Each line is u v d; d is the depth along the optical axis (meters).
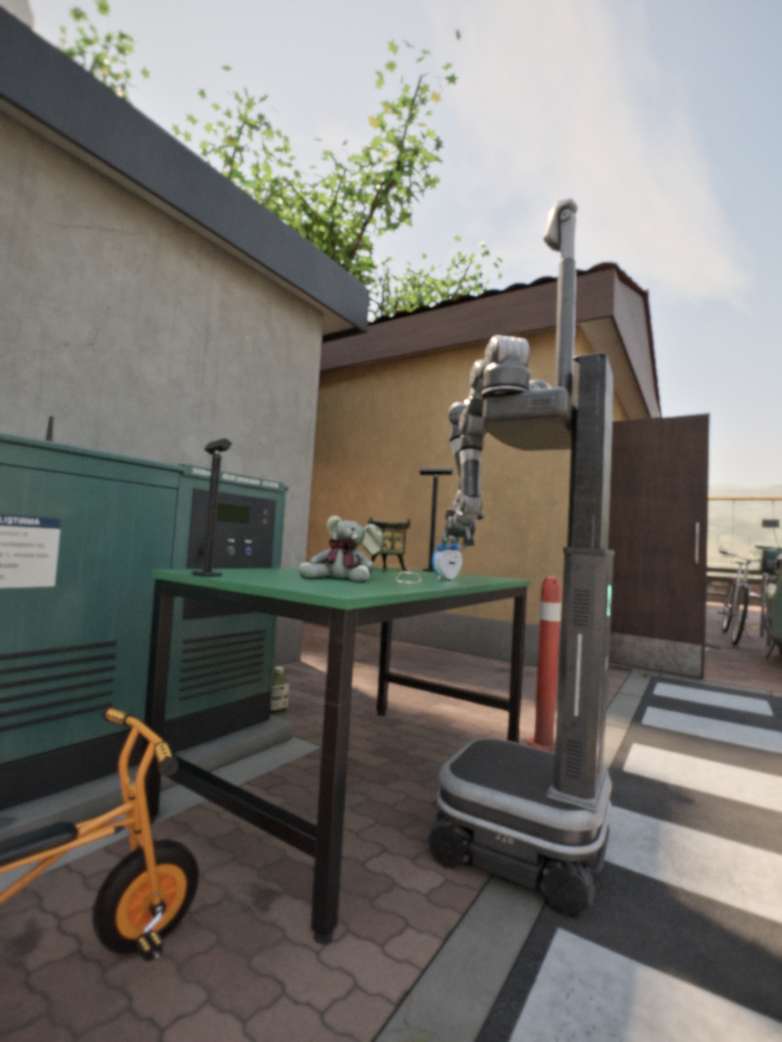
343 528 1.525
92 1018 0.815
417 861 1.330
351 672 1.080
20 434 2.030
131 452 2.439
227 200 2.671
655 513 3.855
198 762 1.715
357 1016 0.863
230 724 1.954
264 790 1.660
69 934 0.992
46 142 2.064
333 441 5.063
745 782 1.903
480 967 0.987
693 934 1.097
